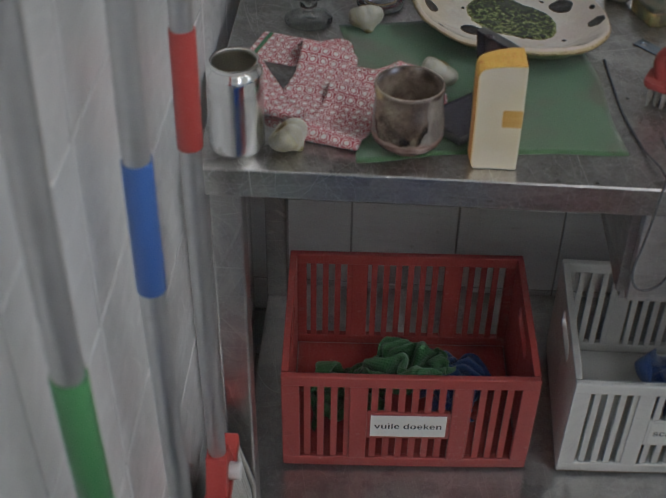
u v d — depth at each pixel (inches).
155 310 39.38
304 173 51.72
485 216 83.28
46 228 25.02
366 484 71.98
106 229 39.36
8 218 28.36
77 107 34.60
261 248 86.54
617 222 57.05
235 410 62.96
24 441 30.30
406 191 51.99
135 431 45.66
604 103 56.57
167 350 40.83
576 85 57.86
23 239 25.15
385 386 67.91
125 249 42.60
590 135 54.28
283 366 68.24
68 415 28.73
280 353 81.16
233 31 61.82
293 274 74.76
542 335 82.79
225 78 49.51
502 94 49.43
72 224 34.73
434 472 72.78
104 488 31.00
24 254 25.56
